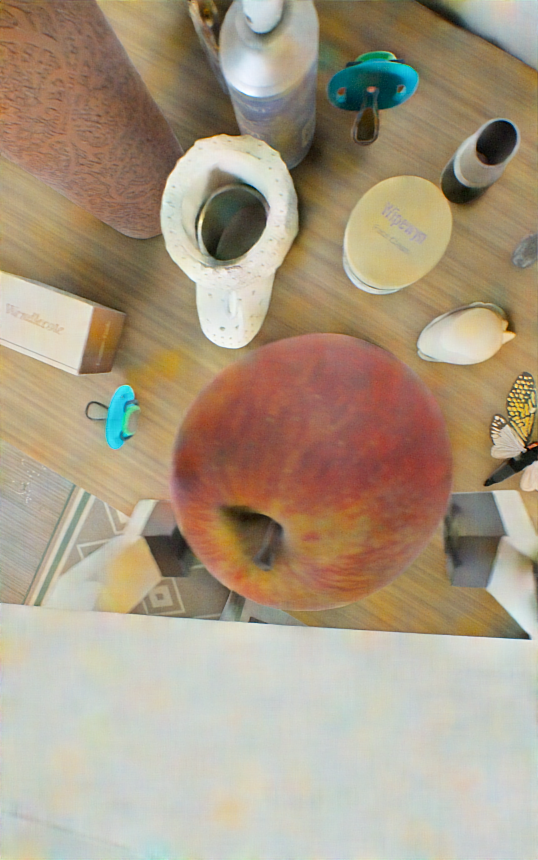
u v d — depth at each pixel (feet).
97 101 0.595
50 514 4.614
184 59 0.953
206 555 0.352
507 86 0.850
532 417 1.004
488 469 1.093
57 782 0.218
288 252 1.037
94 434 1.298
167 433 1.249
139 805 0.201
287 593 0.330
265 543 0.327
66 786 0.216
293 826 0.180
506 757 0.179
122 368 1.216
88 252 1.135
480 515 0.315
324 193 0.981
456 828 0.166
